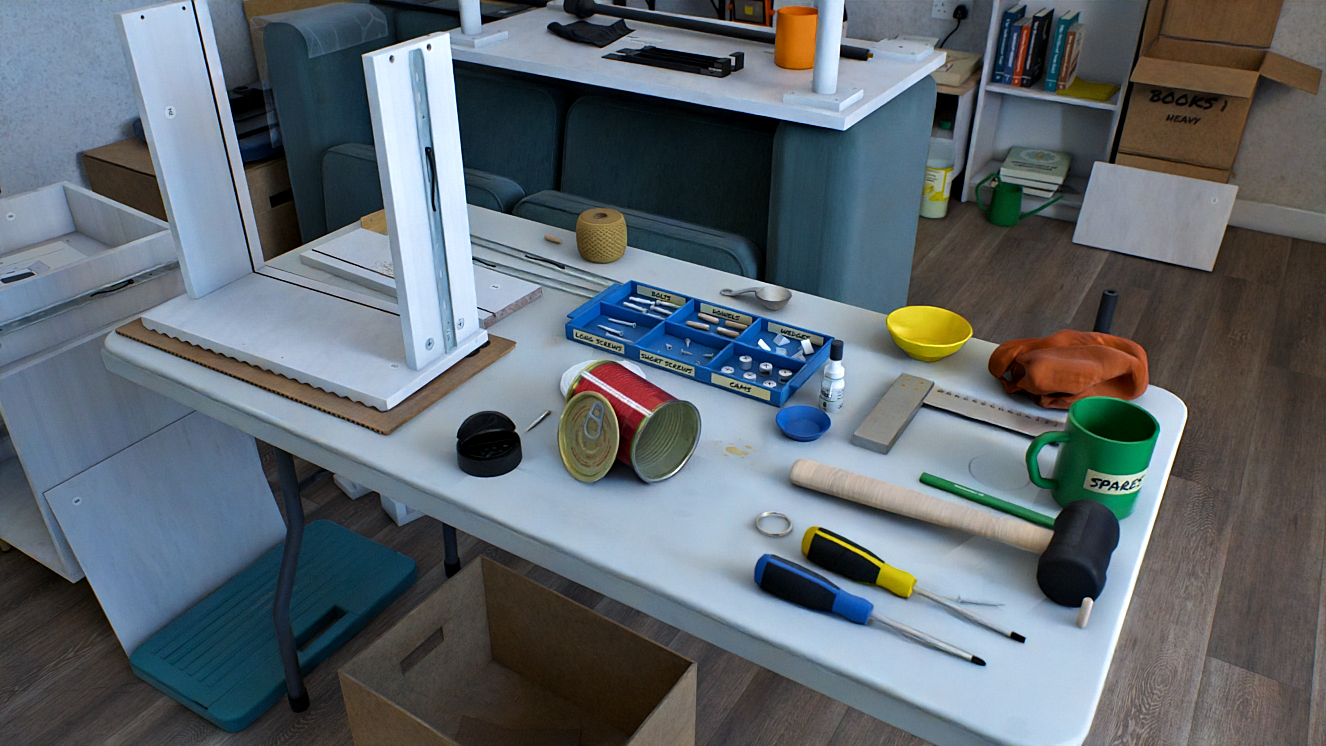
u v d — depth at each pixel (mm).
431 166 1088
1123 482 948
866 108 1674
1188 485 2242
